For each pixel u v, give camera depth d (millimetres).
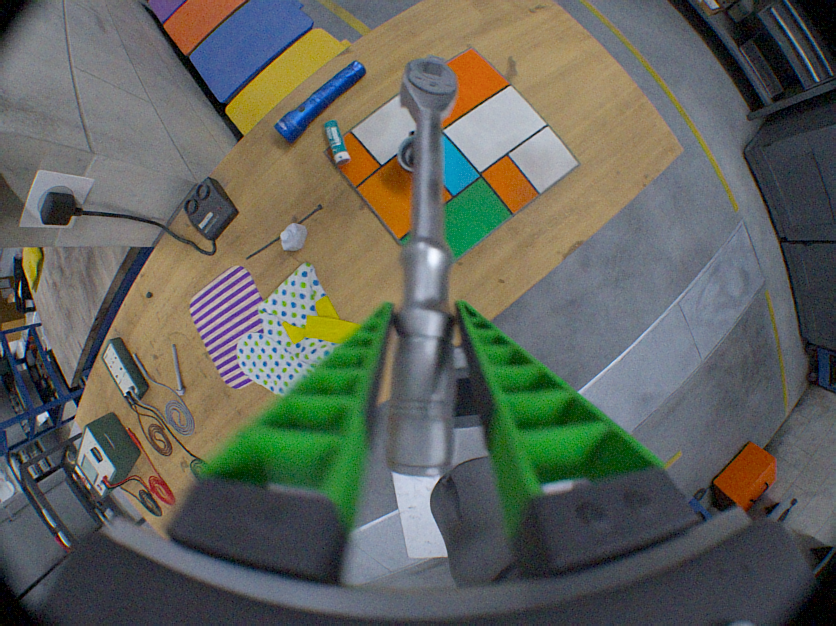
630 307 1152
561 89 346
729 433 1195
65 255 440
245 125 656
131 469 498
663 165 349
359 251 398
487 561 346
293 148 383
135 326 443
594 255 1135
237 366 431
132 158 265
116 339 434
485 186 372
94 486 433
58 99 155
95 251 430
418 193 144
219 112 758
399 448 107
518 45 340
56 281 453
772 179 844
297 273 390
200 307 422
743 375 1143
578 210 371
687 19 866
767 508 854
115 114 261
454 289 397
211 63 631
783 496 813
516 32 336
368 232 394
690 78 948
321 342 412
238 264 411
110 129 241
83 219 247
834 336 736
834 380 838
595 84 340
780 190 826
